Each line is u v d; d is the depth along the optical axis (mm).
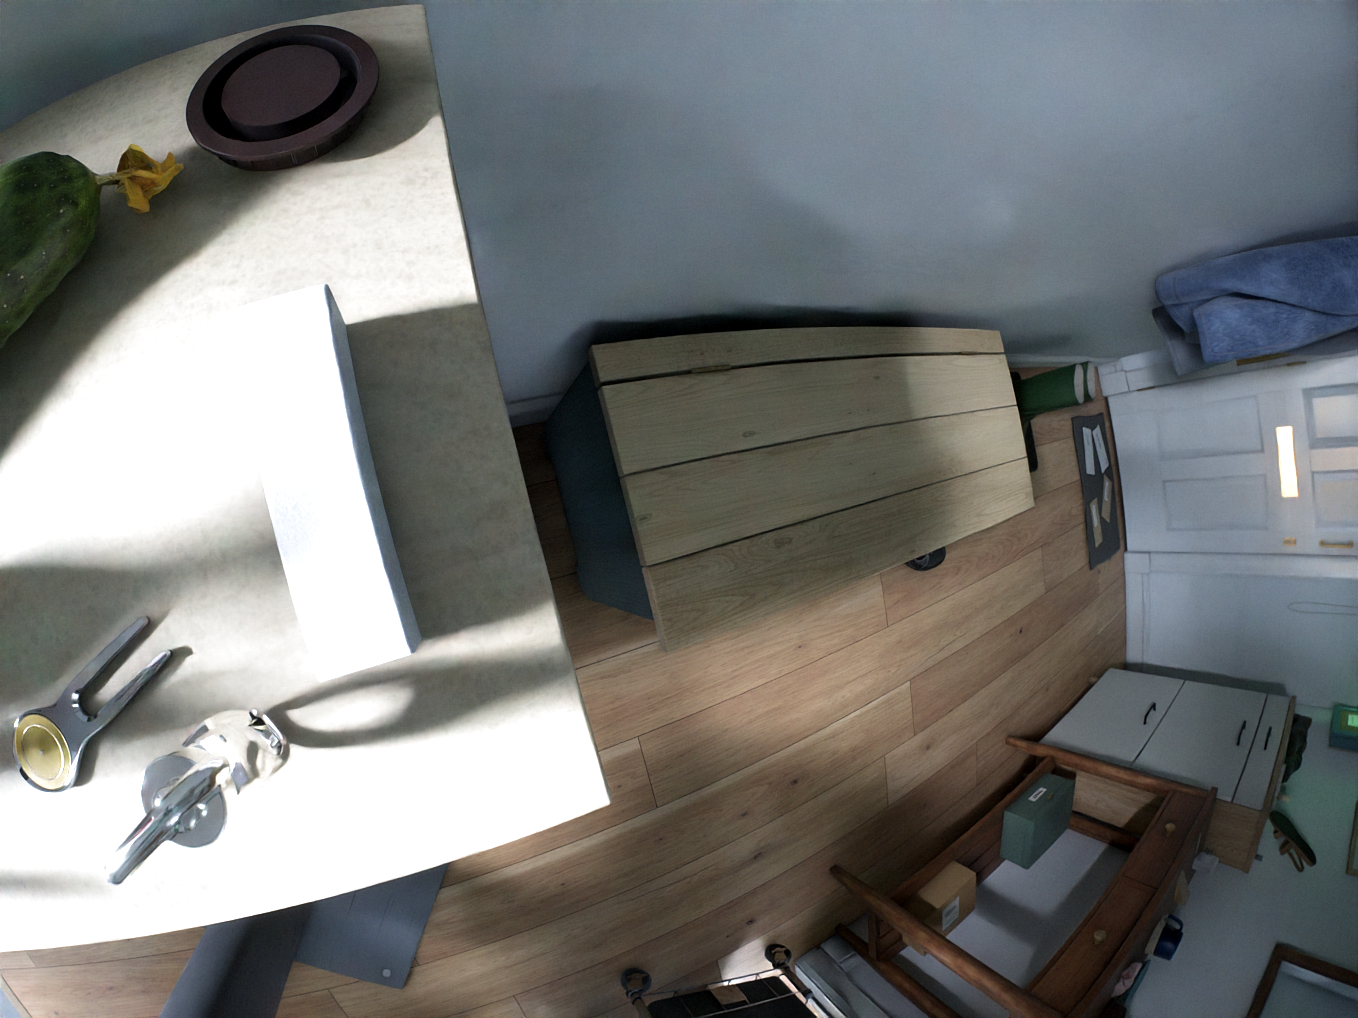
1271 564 1261
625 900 1124
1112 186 321
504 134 237
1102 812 1321
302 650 126
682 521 628
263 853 122
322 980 881
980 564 1508
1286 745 864
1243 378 1213
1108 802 1297
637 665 1106
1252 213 291
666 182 326
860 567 731
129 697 105
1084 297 746
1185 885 766
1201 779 989
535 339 600
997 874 1366
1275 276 354
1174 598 1789
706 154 296
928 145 293
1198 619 1672
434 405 136
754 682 1210
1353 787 650
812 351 688
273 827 123
